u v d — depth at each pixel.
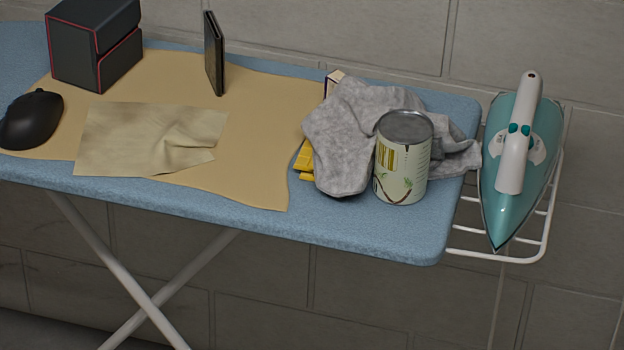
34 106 1.805
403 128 1.692
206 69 1.950
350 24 2.054
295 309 2.519
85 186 1.758
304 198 1.744
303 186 1.764
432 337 2.467
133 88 1.925
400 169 1.694
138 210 2.459
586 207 2.162
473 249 2.290
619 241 2.188
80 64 1.890
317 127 1.767
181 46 2.014
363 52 2.082
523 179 1.690
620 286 2.252
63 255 2.606
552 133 1.802
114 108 1.884
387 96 1.798
